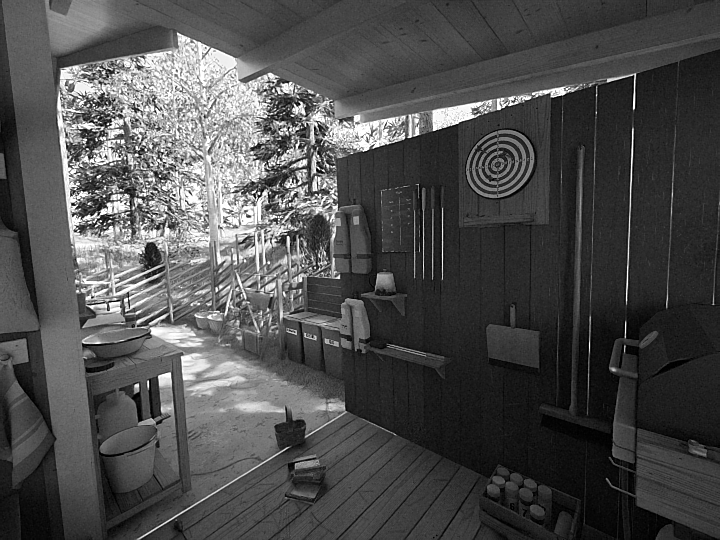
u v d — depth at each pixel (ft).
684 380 2.322
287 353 12.767
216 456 6.688
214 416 8.253
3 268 3.735
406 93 6.300
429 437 6.583
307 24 4.452
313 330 10.864
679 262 3.913
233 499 5.545
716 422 2.231
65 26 6.918
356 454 6.616
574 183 4.562
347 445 6.916
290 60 4.899
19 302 3.840
